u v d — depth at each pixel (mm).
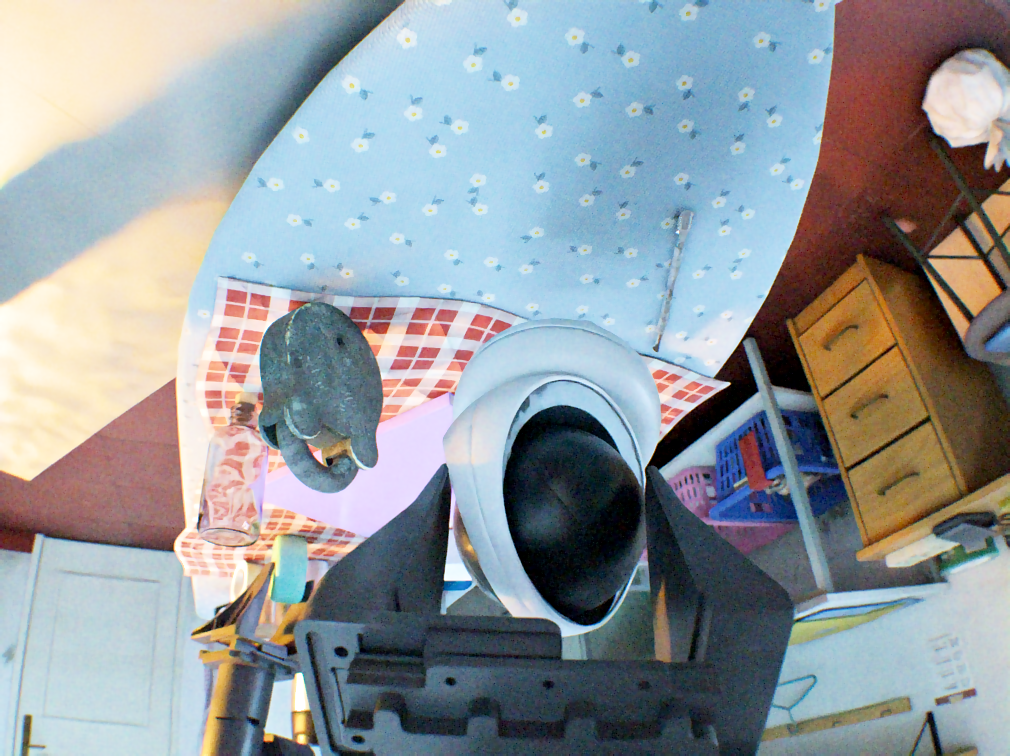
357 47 257
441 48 240
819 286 1787
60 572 2864
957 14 1051
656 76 258
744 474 1957
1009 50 1112
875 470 1545
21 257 373
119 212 357
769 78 260
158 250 388
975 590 1638
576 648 2738
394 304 368
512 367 249
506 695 129
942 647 1698
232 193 359
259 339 382
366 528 634
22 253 370
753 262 365
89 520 2775
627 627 2827
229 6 264
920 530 1365
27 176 322
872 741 1849
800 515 1666
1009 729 1432
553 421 248
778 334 1980
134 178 338
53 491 2488
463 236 330
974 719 1541
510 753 128
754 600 144
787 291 1796
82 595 2861
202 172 343
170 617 2992
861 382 1624
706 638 145
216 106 308
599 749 126
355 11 276
